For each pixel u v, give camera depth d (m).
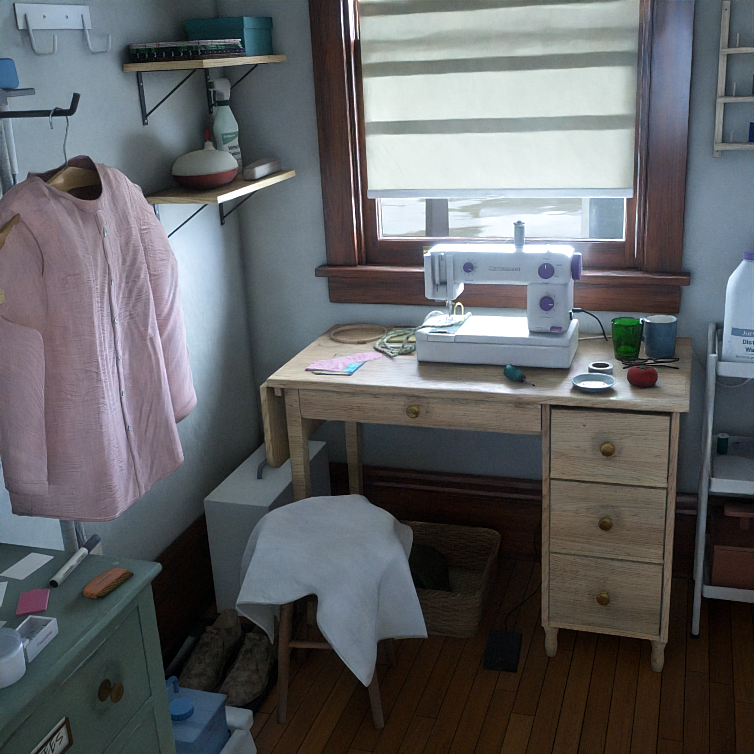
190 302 2.705
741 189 2.492
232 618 2.675
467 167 2.703
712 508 2.704
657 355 2.461
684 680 2.422
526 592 2.842
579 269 2.390
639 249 2.650
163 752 1.581
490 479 2.980
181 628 2.715
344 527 2.300
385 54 2.672
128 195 1.830
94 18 2.210
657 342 2.449
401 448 3.048
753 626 2.624
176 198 2.395
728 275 2.572
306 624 2.516
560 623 2.487
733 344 2.328
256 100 2.816
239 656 2.503
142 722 1.514
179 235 2.627
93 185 1.755
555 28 2.515
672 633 2.612
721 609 2.708
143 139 2.432
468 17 2.572
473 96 2.635
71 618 1.375
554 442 2.320
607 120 2.548
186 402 2.103
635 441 2.257
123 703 1.459
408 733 2.288
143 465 1.865
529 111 2.603
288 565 2.133
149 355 1.847
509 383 2.346
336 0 2.632
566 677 2.457
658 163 2.515
